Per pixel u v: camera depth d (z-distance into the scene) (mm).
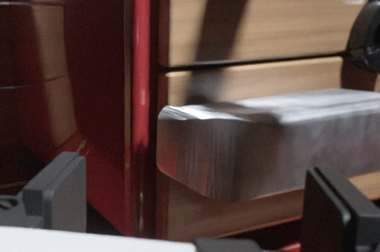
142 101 279
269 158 233
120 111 304
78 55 356
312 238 123
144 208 298
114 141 317
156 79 279
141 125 283
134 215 298
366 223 96
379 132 257
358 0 303
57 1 383
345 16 302
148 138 287
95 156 350
